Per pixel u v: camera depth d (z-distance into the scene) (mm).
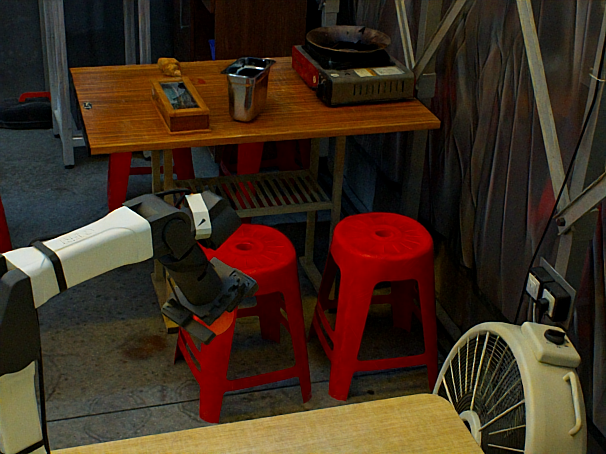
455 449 1613
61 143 4469
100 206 3940
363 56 3051
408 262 2770
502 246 3797
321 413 1680
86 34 4779
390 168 4390
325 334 3214
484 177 3529
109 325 3204
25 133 4550
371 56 3108
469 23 3527
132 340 3136
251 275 2651
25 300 1145
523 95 5303
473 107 3560
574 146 4709
